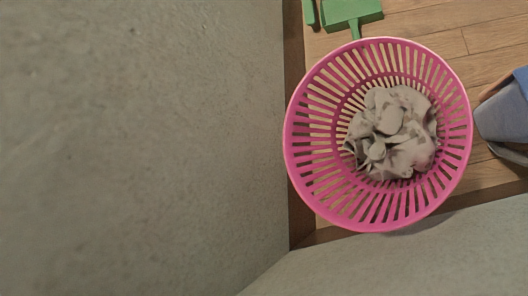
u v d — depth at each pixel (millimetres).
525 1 756
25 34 184
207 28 363
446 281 240
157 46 282
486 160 602
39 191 174
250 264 349
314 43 724
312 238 491
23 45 182
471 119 337
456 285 229
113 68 235
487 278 229
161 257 241
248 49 451
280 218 438
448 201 533
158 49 283
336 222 298
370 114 529
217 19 388
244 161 380
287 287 305
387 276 275
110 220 209
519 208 393
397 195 415
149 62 269
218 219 313
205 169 310
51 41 197
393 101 504
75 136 199
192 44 331
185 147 290
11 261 157
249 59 447
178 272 253
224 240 315
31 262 165
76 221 189
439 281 242
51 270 172
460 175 312
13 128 169
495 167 593
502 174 587
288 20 648
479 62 689
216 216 311
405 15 749
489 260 259
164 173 260
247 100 418
